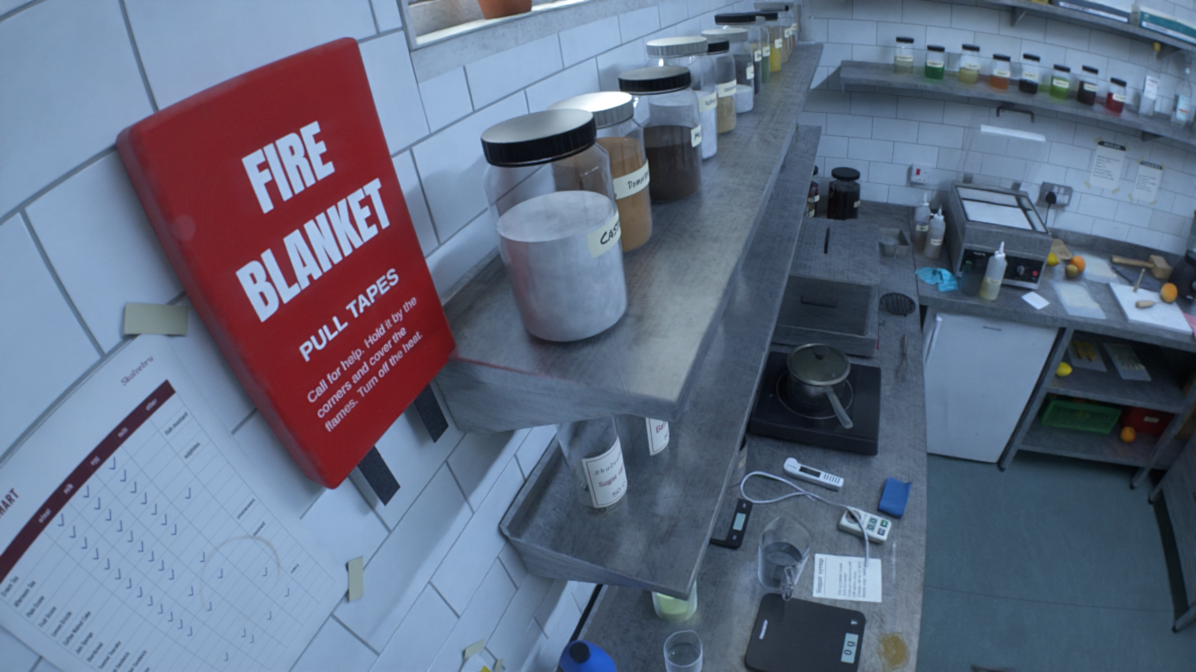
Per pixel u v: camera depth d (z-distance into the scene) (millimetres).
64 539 199
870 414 1284
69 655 188
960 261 1747
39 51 154
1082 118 1597
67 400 205
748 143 830
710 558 1114
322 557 400
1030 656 1414
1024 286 1678
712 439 770
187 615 278
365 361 384
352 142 337
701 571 1092
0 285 164
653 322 473
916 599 942
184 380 279
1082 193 1769
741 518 1166
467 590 623
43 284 189
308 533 386
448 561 581
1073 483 1923
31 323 185
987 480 2064
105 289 227
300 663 381
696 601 1037
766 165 743
